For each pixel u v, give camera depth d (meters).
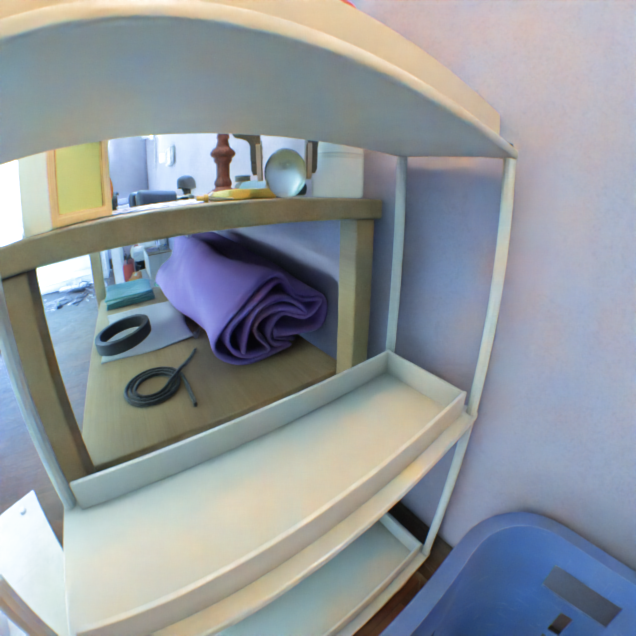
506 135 0.232
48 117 0.084
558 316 0.228
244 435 0.272
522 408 0.275
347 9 0.096
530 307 0.253
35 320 0.177
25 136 0.091
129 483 0.210
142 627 0.115
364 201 0.350
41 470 0.566
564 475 0.233
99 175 0.230
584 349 0.208
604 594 0.145
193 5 0.056
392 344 0.389
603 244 0.177
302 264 0.595
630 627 0.103
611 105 0.132
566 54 0.150
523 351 0.267
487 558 0.238
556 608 0.189
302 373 0.448
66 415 0.213
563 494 0.234
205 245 0.578
